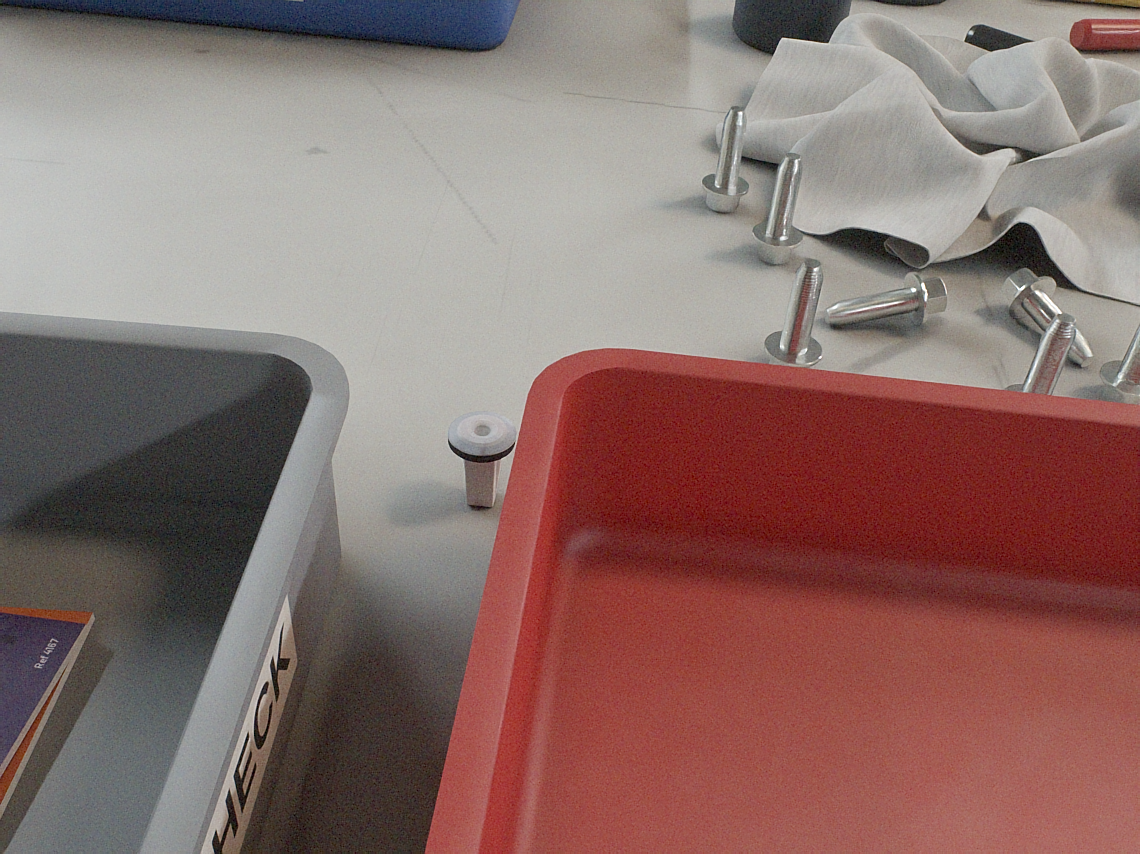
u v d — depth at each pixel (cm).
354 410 37.2
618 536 32.6
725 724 28.1
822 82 56.5
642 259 45.8
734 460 30.6
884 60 56.2
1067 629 31.4
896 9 71.5
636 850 25.3
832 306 42.7
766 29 63.3
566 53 62.1
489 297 42.9
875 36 59.4
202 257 43.7
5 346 28.6
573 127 54.9
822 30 63.1
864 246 47.9
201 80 56.1
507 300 42.8
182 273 42.7
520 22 65.2
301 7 60.2
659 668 29.3
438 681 29.0
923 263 46.5
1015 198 50.8
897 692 29.3
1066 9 73.9
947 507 31.0
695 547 32.6
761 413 29.5
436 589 31.4
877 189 49.4
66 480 31.5
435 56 60.5
